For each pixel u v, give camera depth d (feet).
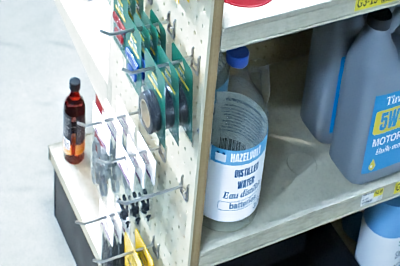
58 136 10.158
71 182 8.815
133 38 5.763
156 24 5.789
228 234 6.375
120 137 6.350
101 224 6.926
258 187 6.343
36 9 11.727
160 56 5.621
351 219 8.616
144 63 5.783
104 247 6.918
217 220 6.299
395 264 7.887
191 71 5.470
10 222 9.227
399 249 7.816
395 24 6.446
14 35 11.312
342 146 6.811
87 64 7.721
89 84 10.822
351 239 8.685
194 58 5.642
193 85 5.715
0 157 9.841
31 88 10.664
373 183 6.879
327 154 7.047
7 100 10.478
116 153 6.299
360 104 6.538
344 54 6.734
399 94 6.553
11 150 9.931
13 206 9.379
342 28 6.675
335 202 6.694
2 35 11.287
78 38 7.823
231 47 5.534
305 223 6.645
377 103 6.495
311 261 8.406
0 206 9.360
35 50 11.153
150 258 6.555
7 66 10.891
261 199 6.641
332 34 6.702
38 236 9.139
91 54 7.587
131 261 6.693
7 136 10.074
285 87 7.555
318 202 6.681
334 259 8.125
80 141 8.863
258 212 6.549
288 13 5.632
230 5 5.610
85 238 8.540
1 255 8.925
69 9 7.983
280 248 8.368
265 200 6.639
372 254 7.828
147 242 6.845
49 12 11.712
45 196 9.520
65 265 8.923
